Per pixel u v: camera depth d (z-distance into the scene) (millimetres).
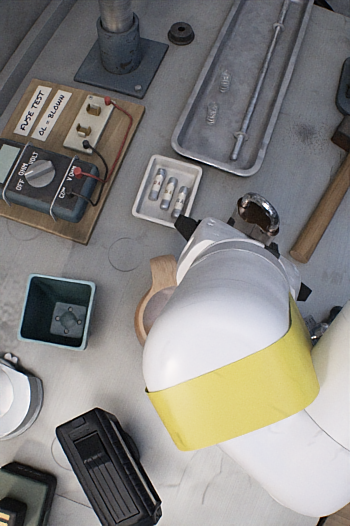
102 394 623
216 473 596
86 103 718
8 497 526
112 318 652
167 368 202
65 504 578
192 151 723
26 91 738
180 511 580
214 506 582
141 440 607
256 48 787
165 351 201
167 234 688
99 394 623
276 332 195
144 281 668
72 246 680
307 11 788
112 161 702
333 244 689
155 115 744
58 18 783
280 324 199
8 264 671
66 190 625
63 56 777
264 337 192
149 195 688
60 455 598
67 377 628
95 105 704
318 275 675
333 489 199
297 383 193
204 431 203
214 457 602
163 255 618
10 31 690
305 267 678
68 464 595
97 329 648
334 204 674
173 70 771
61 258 675
